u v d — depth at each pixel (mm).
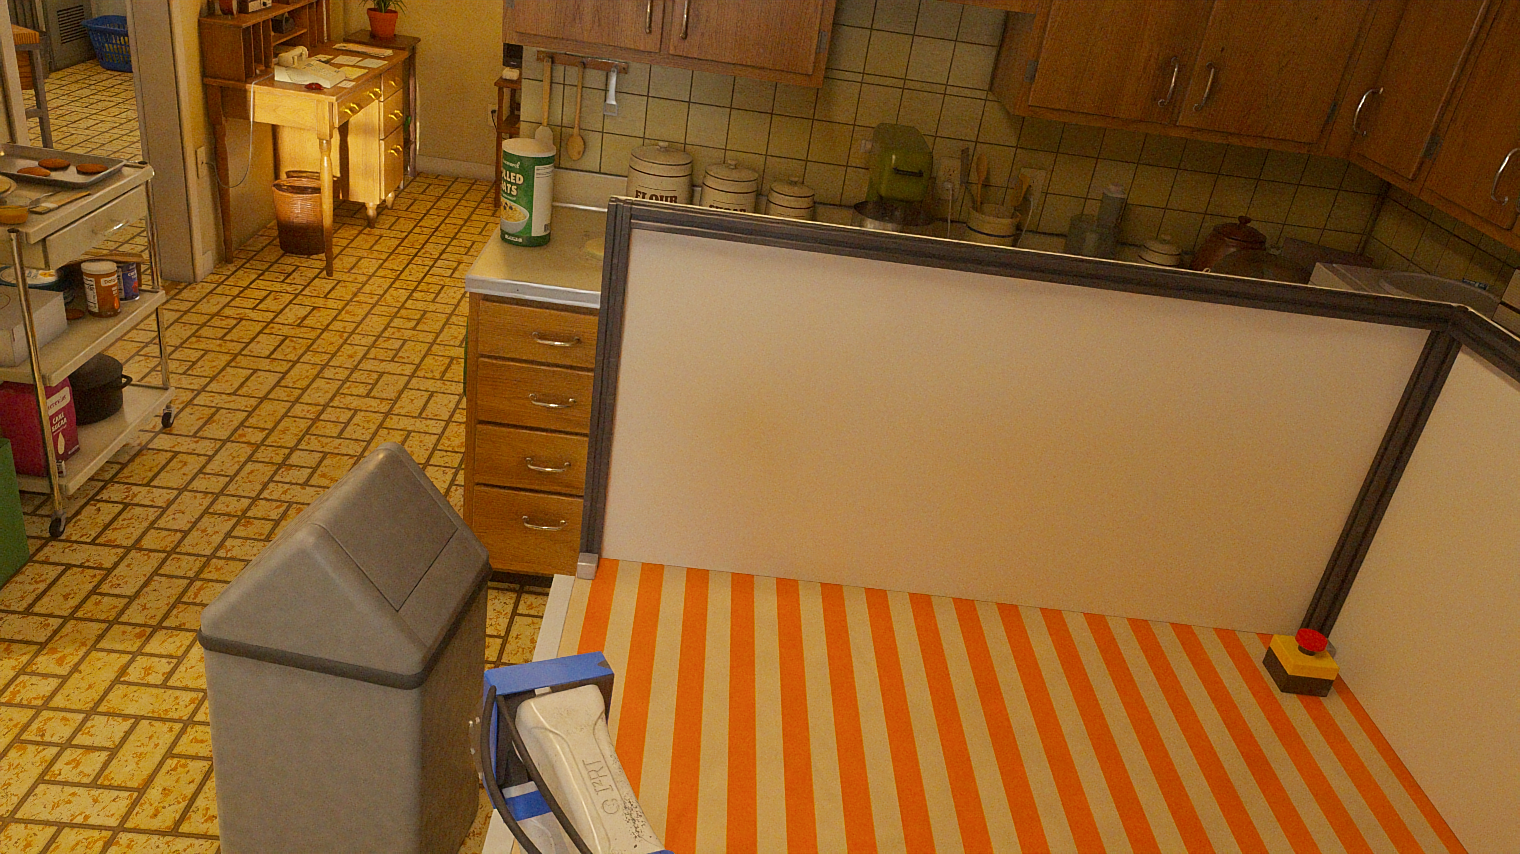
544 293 2663
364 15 6048
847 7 2968
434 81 6195
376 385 4091
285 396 3931
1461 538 1517
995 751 1485
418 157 6370
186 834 2302
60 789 2361
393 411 3939
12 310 2988
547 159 2790
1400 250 3080
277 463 3549
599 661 914
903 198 2802
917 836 1338
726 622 1648
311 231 5354
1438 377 1582
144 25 4208
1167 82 2744
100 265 3219
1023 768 1464
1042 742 1513
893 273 1543
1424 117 2528
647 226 1482
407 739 1922
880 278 1546
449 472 3637
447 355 4385
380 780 1970
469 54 6130
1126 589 1775
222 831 2081
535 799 913
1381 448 1655
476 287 2658
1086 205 3197
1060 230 3230
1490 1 2388
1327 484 1690
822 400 1628
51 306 3069
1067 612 1789
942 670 1618
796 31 2697
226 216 4786
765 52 2719
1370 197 3183
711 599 1692
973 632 1709
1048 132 3108
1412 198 3059
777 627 1654
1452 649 1509
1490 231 2296
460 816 2295
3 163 3149
